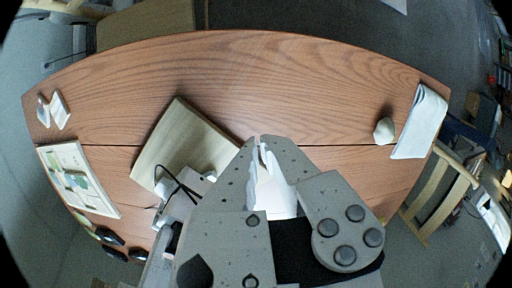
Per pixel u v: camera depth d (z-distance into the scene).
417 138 0.272
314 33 0.803
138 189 0.277
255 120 0.231
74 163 0.230
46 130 0.184
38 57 0.249
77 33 0.503
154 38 0.164
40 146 0.188
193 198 0.156
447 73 0.902
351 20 0.757
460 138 0.758
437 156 0.672
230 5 0.701
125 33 0.362
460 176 0.303
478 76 0.867
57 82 0.149
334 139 0.256
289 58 0.194
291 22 0.769
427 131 0.267
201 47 0.179
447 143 0.728
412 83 0.215
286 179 0.071
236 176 0.079
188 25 0.391
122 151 0.234
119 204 0.299
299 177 0.071
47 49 0.300
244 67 0.196
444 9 0.550
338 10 0.729
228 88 0.207
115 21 0.330
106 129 0.212
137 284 0.457
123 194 0.283
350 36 0.808
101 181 0.263
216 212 0.055
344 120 0.241
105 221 0.339
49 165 0.224
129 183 0.269
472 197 0.713
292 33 0.179
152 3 0.333
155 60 0.178
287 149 0.091
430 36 0.743
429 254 0.507
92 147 0.224
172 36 0.166
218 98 0.212
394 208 0.412
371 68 0.203
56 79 0.146
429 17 0.651
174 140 0.219
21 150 0.216
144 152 0.224
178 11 0.364
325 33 0.803
